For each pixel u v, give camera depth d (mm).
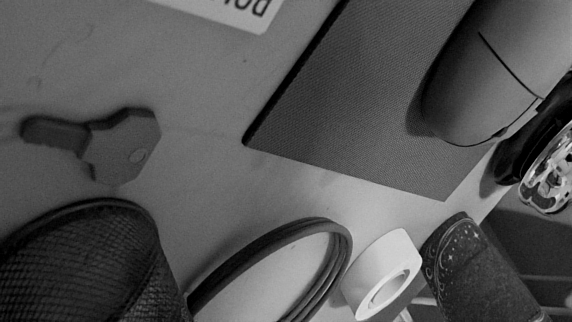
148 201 216
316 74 219
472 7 252
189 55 180
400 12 223
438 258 433
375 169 302
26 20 140
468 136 266
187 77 186
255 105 216
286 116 226
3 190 171
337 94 236
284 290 347
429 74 269
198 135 208
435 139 322
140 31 163
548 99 375
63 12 145
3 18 136
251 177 246
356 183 308
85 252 214
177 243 247
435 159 340
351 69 230
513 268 1414
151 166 204
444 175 366
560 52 241
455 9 245
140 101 181
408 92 269
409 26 233
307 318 366
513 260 1441
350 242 320
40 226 185
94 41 156
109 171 186
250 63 199
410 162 322
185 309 206
